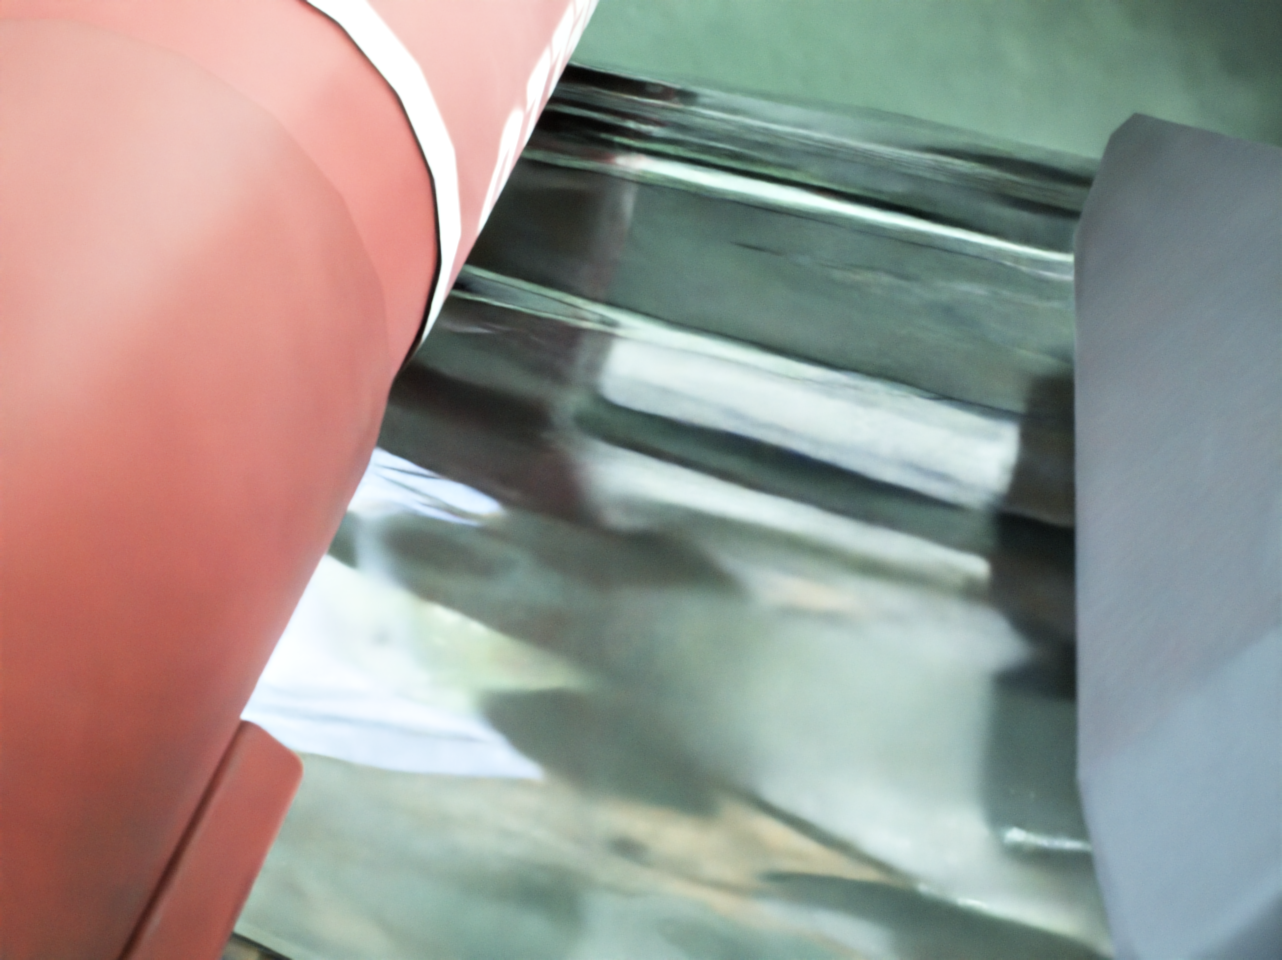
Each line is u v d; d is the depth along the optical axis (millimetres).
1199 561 62
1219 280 84
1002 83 173
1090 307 97
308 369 79
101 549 66
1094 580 68
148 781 67
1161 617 61
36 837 60
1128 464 75
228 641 72
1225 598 58
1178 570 63
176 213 77
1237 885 51
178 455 71
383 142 90
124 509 68
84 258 73
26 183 74
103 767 64
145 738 66
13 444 66
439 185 94
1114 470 75
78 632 64
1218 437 69
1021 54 172
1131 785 55
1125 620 63
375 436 88
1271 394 68
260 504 75
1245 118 171
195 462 72
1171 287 89
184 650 69
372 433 87
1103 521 72
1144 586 64
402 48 94
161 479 70
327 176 86
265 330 77
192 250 76
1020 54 172
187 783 70
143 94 80
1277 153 92
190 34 86
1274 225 84
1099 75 171
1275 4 168
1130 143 120
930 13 171
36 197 74
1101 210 112
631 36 175
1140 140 119
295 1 91
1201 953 51
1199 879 52
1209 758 54
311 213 83
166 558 69
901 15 172
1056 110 173
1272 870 51
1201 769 54
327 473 81
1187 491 68
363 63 92
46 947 61
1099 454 78
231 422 74
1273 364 71
